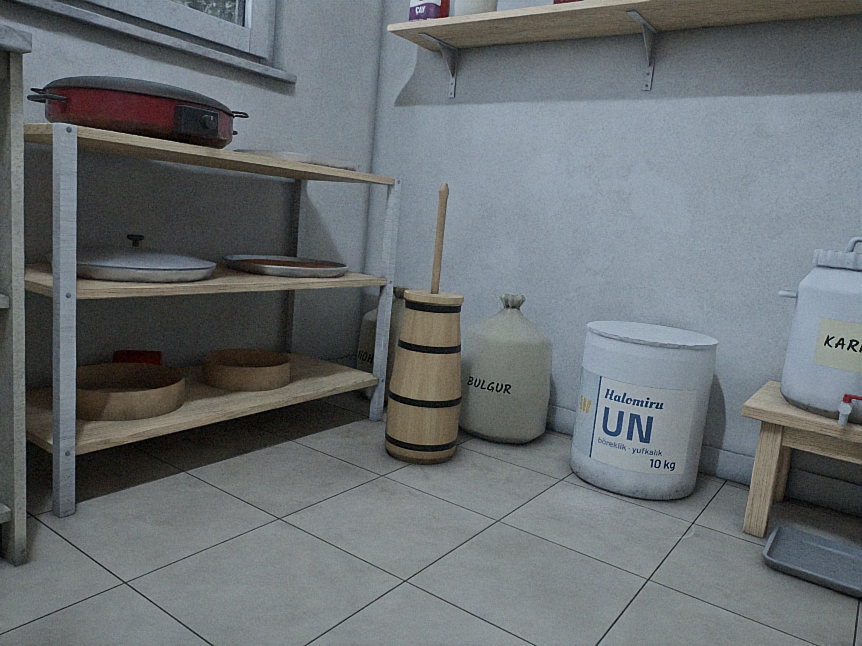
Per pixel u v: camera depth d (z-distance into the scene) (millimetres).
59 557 1141
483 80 2183
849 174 1608
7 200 1011
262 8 2014
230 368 1736
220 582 1111
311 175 1827
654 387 1578
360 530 1337
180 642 953
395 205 1944
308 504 1432
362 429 1958
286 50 2077
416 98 2347
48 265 1546
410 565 1220
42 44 1512
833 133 1621
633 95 1899
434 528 1375
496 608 1109
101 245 1557
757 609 1180
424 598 1119
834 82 1612
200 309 1977
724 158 1770
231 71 1928
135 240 1520
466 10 1974
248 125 2008
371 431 1948
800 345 1442
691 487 1674
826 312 1381
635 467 1614
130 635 958
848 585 1245
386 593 1125
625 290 1956
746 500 1683
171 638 960
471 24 1938
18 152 1000
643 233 1912
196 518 1324
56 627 960
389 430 1752
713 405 1834
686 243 1844
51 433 1331
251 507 1393
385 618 1053
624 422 1612
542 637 1042
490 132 2182
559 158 2047
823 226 1648
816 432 1372
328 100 2257
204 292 1460
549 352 1928
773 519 1580
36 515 1277
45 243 1589
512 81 2121
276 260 2028
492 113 2173
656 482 1613
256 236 2102
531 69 2079
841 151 1614
